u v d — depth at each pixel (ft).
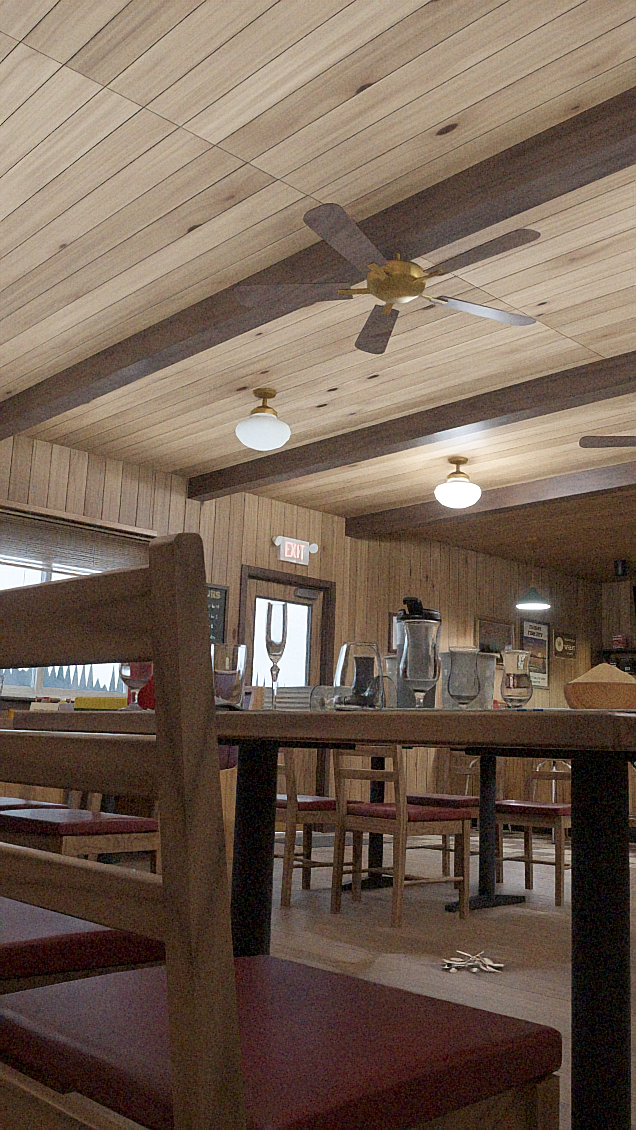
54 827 9.637
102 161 11.224
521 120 10.205
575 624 36.367
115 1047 2.690
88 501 22.765
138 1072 2.539
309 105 10.098
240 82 9.781
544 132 10.350
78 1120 2.512
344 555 28.391
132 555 23.249
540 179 10.351
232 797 20.008
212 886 2.189
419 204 11.588
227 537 25.487
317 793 26.867
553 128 10.268
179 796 2.175
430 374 17.342
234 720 4.263
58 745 2.579
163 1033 2.812
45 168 11.392
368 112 10.177
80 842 9.796
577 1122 4.018
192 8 8.776
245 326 14.350
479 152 10.795
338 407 19.219
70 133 10.705
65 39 9.222
